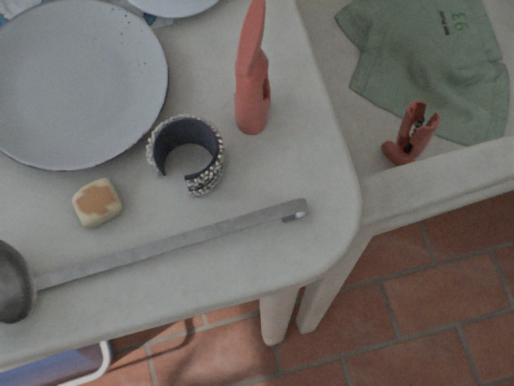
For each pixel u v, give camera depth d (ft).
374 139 3.581
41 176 2.412
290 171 2.416
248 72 1.981
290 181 2.403
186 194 2.387
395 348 4.598
